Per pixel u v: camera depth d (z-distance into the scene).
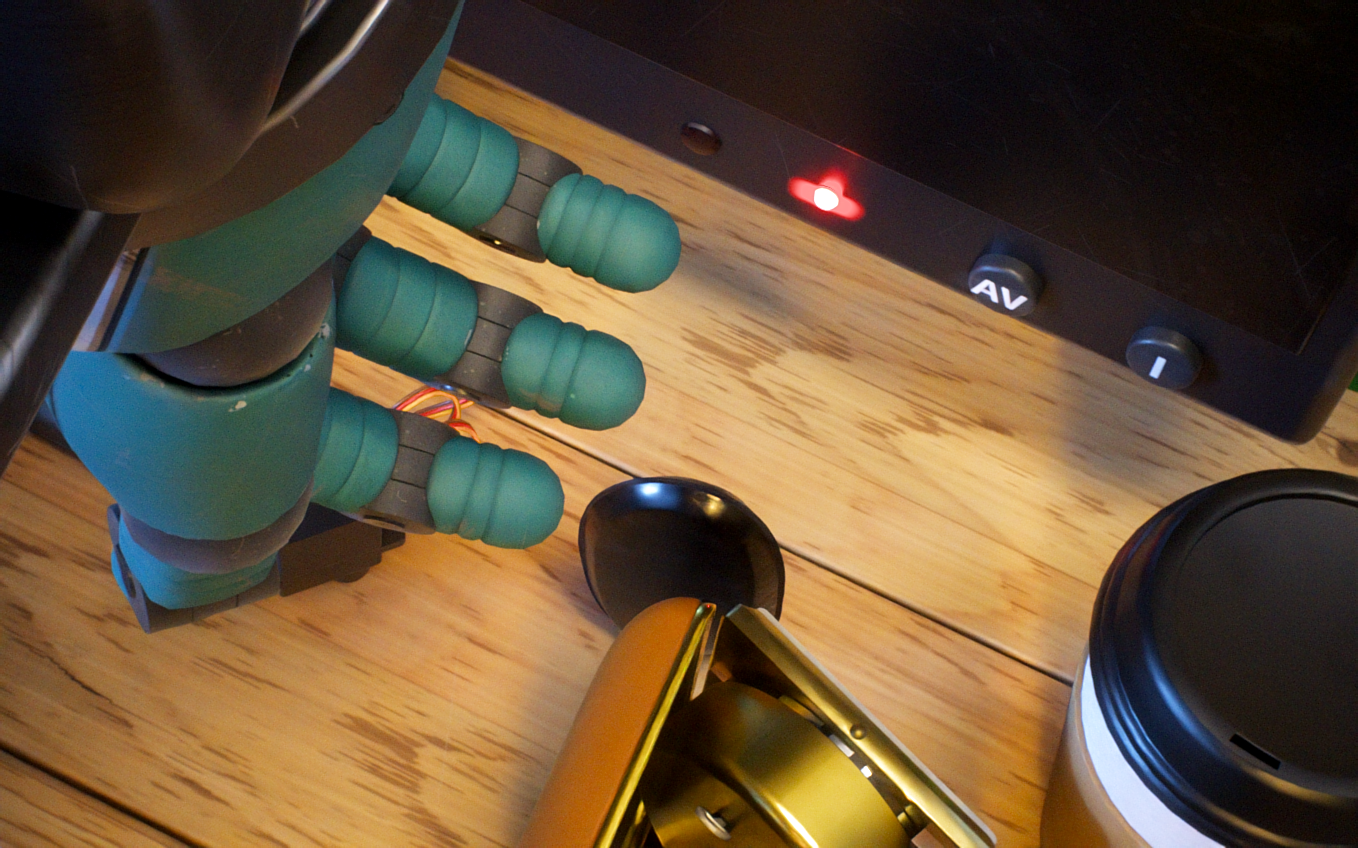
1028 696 0.519
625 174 0.568
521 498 0.374
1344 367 0.459
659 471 0.534
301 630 0.510
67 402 0.277
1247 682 0.405
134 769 0.494
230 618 0.510
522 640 0.514
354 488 0.368
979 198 0.466
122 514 0.312
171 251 0.231
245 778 0.495
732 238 0.563
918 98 0.452
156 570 0.319
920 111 0.454
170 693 0.501
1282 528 0.420
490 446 0.378
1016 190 0.459
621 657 0.435
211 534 0.298
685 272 0.558
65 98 0.172
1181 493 0.544
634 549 0.480
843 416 0.545
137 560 0.326
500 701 0.507
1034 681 0.520
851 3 0.441
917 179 0.469
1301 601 0.414
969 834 0.431
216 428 0.273
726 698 0.450
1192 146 0.431
